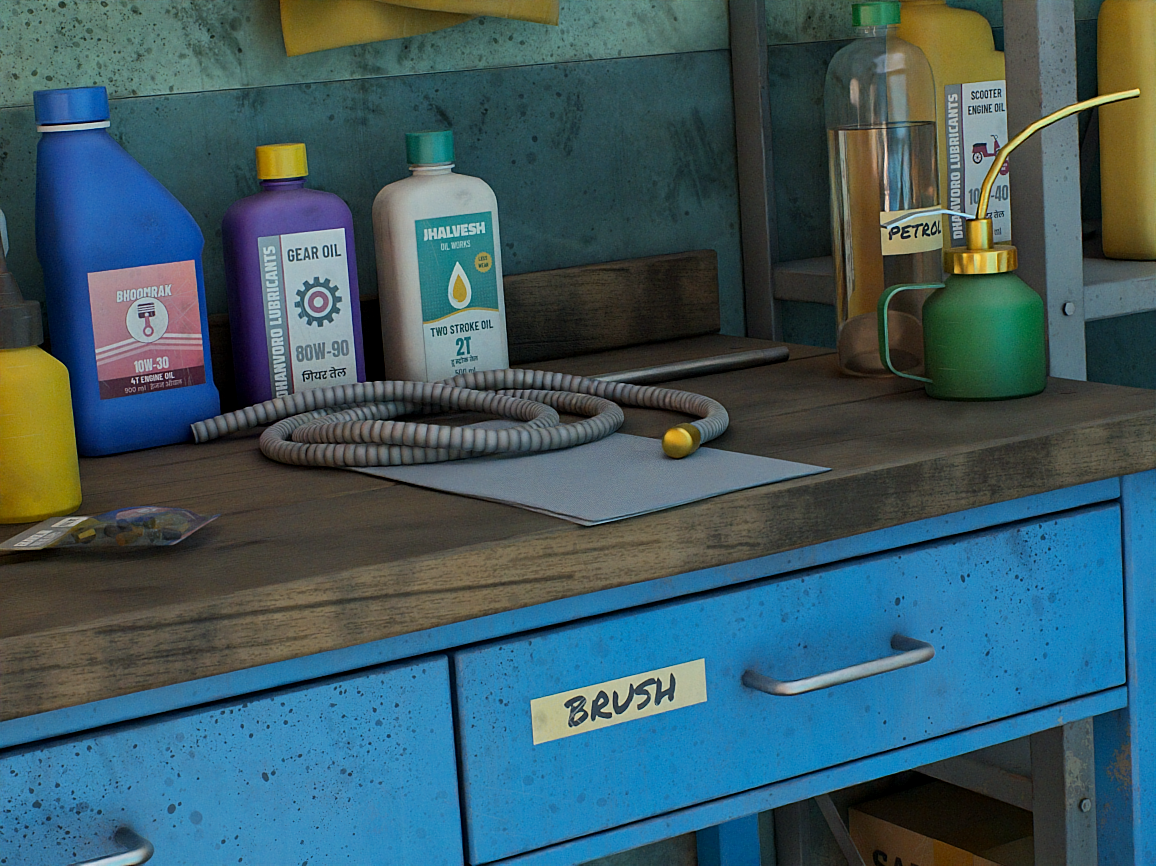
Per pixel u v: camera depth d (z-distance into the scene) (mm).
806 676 1399
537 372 1659
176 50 1717
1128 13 1816
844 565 1407
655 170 1949
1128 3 1817
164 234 1589
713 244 1988
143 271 1584
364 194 1810
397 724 1255
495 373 1658
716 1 1964
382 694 1248
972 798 2063
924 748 1457
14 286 1386
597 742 1324
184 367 1608
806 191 2034
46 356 1392
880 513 1388
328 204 1662
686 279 1946
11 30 1651
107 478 1506
